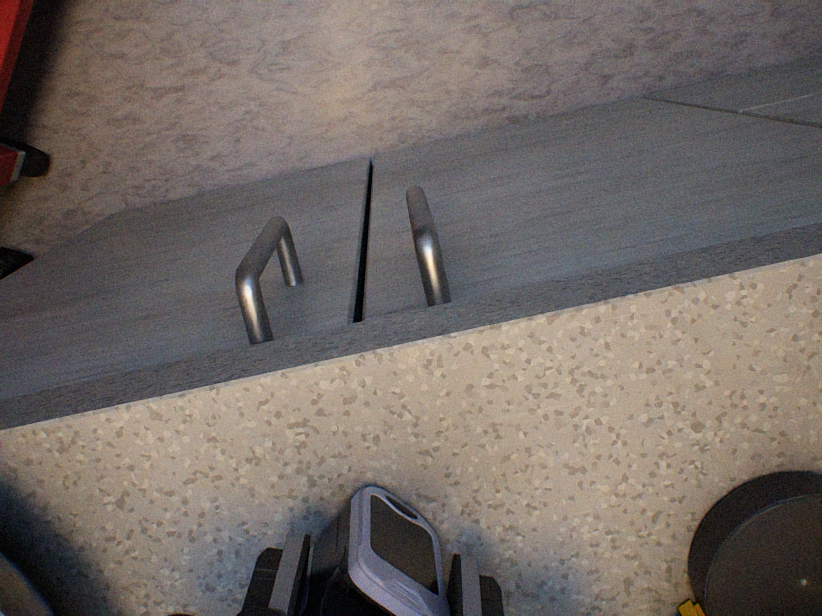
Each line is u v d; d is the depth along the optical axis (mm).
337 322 409
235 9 1118
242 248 649
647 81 1150
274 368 293
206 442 294
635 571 309
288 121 1153
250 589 248
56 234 1183
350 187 837
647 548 307
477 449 297
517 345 288
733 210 448
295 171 1169
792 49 1143
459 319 300
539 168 704
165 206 1023
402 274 469
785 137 605
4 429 293
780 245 301
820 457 300
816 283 285
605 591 311
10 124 1146
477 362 289
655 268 307
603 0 1124
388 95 1147
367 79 1142
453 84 1145
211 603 309
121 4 1113
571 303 290
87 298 595
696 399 294
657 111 883
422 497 300
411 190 471
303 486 299
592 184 593
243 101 1145
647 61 1143
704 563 292
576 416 294
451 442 296
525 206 571
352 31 1127
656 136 731
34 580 305
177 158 1161
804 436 298
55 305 595
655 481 301
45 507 299
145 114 1147
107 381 320
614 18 1130
